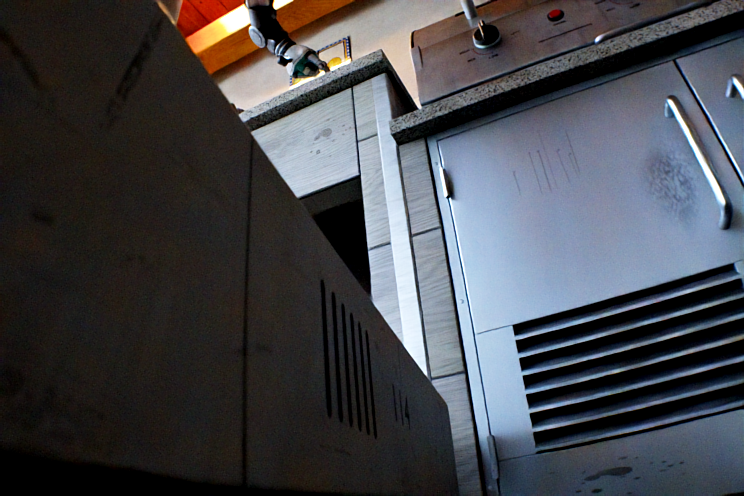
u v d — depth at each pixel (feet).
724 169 1.884
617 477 1.635
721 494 1.460
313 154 2.996
